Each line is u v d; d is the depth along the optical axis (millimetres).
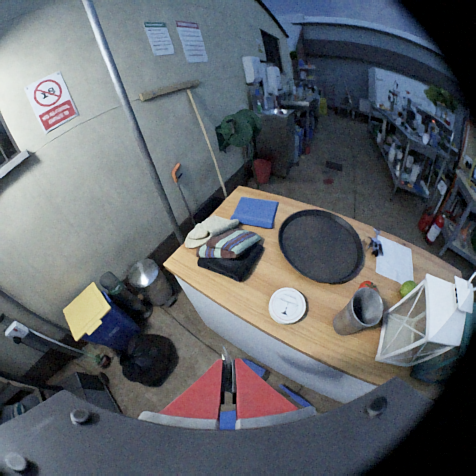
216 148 1681
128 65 807
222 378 72
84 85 697
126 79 845
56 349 932
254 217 621
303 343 293
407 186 1032
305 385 585
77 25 467
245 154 2145
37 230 784
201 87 1272
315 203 1703
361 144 2387
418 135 673
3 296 665
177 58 1003
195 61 1114
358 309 254
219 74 1354
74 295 1060
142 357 834
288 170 2309
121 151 1022
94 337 887
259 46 1642
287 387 680
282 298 377
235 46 1347
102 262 1170
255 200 686
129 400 831
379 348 177
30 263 786
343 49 2396
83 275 1081
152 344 953
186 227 1713
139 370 799
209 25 1020
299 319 338
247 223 610
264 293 421
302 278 411
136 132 737
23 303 726
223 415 658
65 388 688
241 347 846
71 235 951
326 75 3702
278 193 2004
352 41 2075
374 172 1718
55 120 672
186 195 1587
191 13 851
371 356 183
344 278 342
